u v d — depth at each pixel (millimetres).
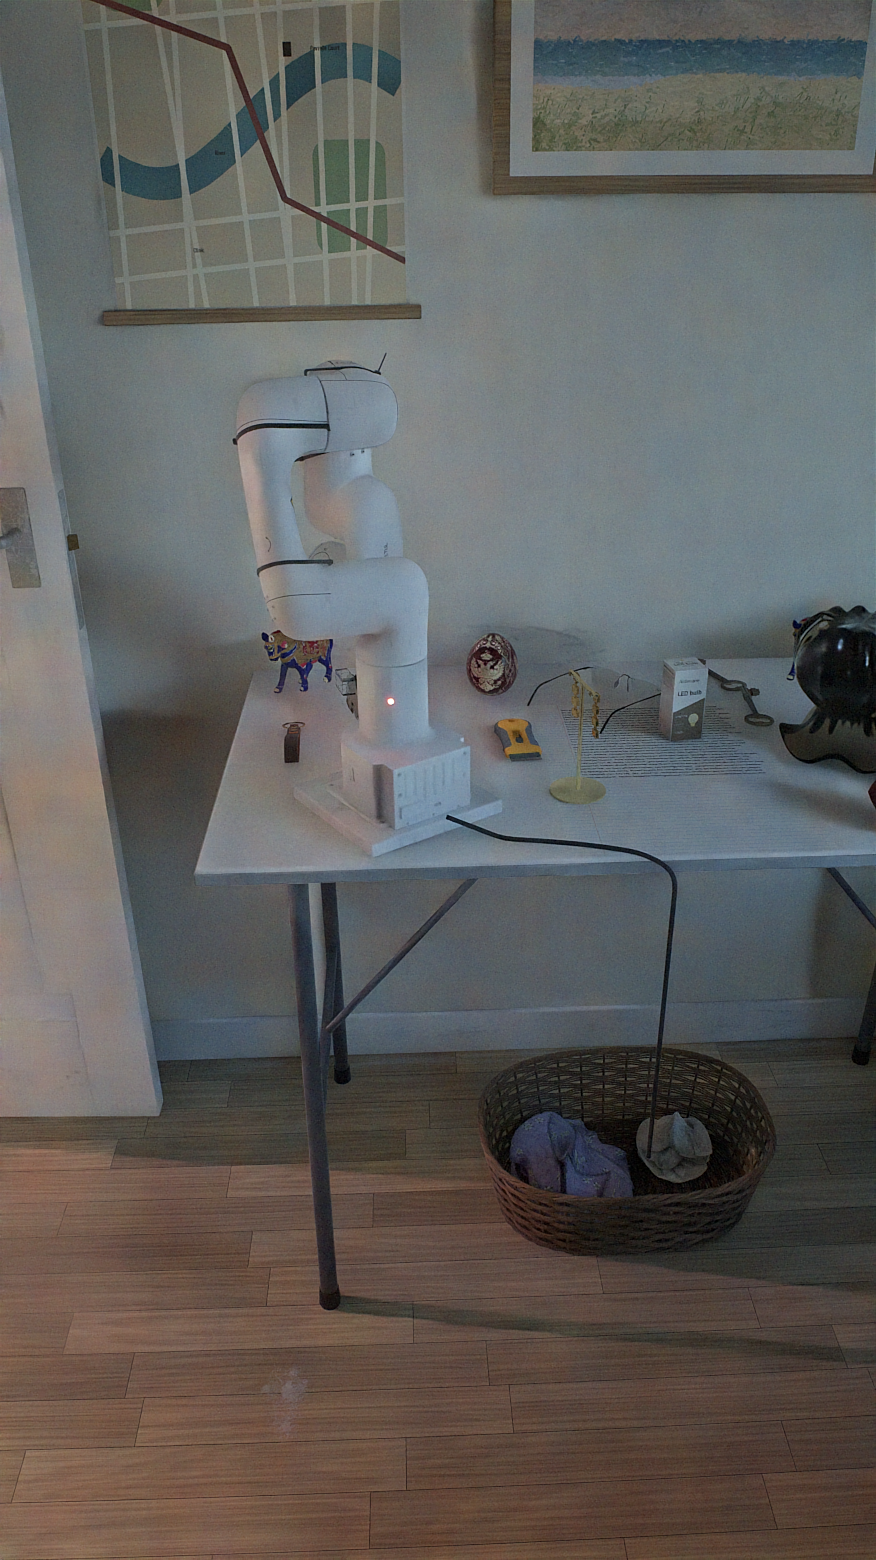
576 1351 1584
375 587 1211
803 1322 1618
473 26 1412
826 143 1466
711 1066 2102
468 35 1416
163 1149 1936
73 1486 1420
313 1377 1554
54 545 1528
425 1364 1570
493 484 1677
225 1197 1841
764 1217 1788
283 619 1202
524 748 1490
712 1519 1374
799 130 1458
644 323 1581
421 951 2055
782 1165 1884
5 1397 1529
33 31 1397
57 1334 1617
